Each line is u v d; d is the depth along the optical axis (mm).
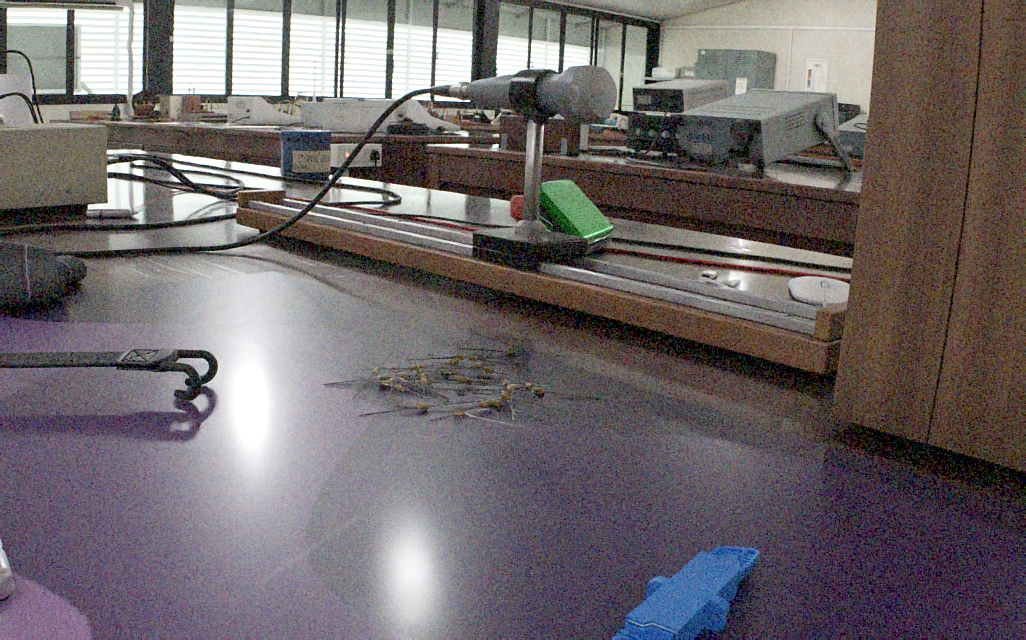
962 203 315
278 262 689
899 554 253
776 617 219
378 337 474
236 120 4464
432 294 598
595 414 370
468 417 359
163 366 353
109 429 321
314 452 314
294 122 4650
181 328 471
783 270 754
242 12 8801
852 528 271
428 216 969
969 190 312
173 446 310
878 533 267
